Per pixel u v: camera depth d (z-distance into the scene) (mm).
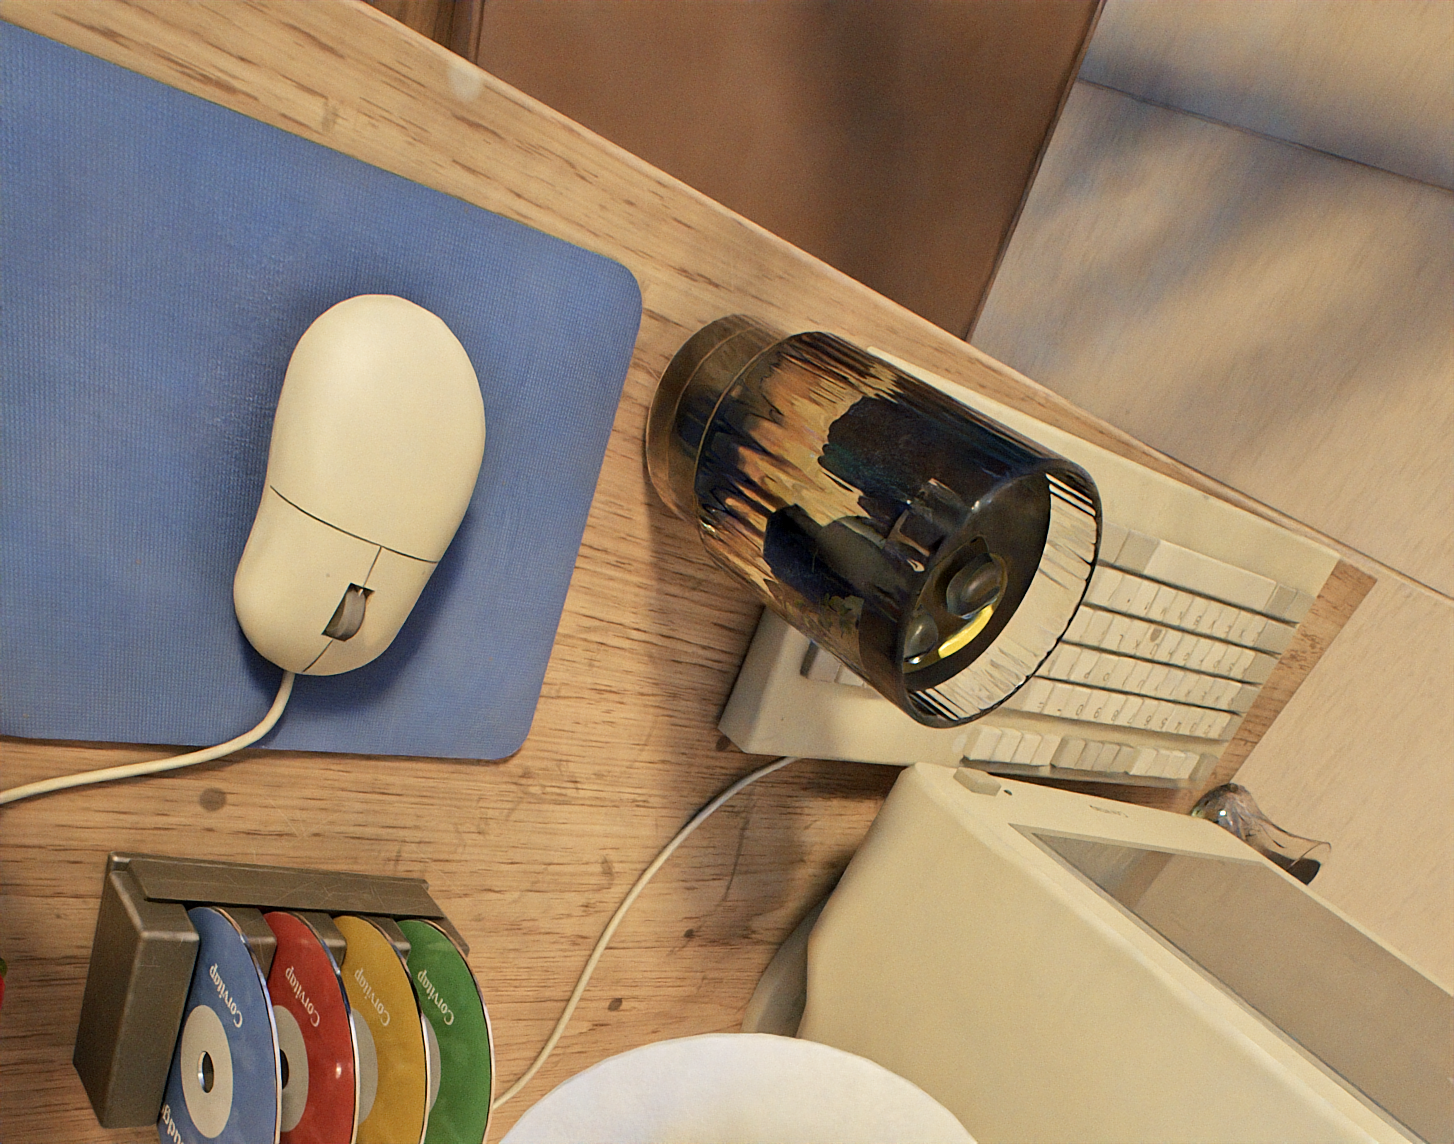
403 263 321
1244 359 827
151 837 404
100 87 263
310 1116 411
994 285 965
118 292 291
